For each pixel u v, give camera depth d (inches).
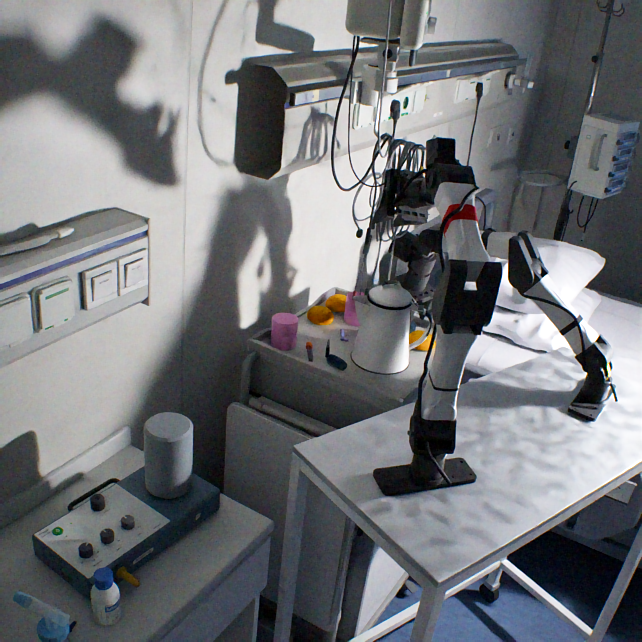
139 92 52.24
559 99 146.94
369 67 66.92
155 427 53.54
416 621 48.63
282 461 68.52
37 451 55.03
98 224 50.76
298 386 70.57
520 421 63.54
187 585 50.82
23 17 41.60
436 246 70.69
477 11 103.80
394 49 60.40
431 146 54.08
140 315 60.83
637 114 139.70
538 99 148.45
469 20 102.22
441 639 88.20
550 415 64.86
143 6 49.60
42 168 46.93
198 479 57.66
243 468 71.85
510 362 90.61
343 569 69.44
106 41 47.88
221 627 55.34
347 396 67.76
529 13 125.55
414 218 57.72
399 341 68.92
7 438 51.83
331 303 80.30
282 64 63.78
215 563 53.02
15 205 46.00
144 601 49.06
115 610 46.40
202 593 50.85
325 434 59.10
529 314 93.65
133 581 48.62
